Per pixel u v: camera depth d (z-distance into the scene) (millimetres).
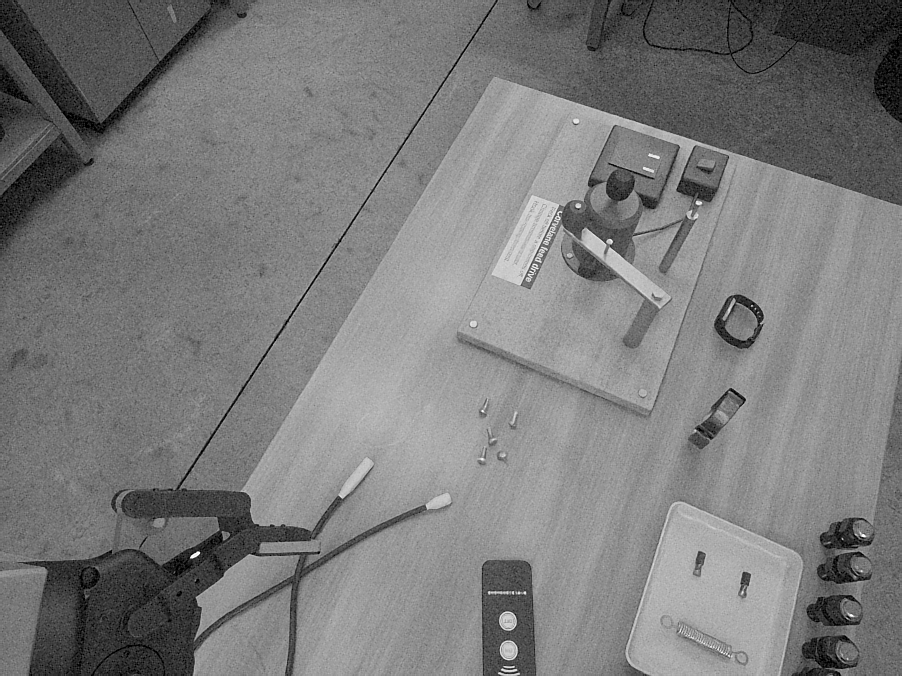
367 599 612
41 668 235
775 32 2246
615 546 630
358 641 595
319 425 691
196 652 593
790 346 725
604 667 583
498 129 879
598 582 615
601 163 801
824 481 656
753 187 828
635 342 693
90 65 1911
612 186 648
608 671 581
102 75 1963
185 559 313
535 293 740
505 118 888
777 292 757
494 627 592
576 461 669
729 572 614
